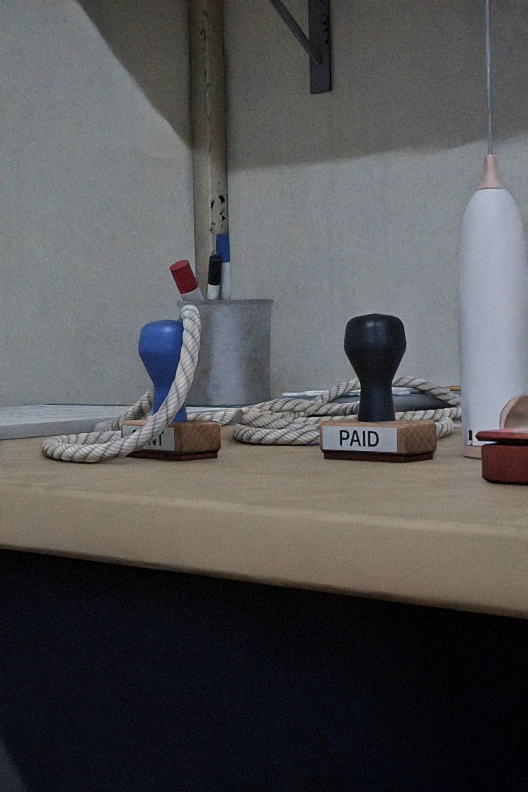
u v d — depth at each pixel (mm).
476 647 1002
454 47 1261
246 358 1290
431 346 1291
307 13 1375
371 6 1322
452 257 1272
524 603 454
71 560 767
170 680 814
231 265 1458
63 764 764
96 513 595
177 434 732
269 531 528
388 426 696
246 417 830
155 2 1421
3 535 639
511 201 704
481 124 1245
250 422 832
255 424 833
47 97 1335
